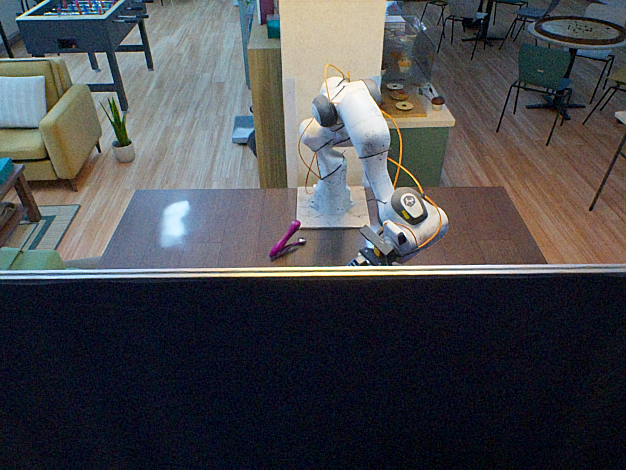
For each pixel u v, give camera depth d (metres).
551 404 0.935
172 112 4.849
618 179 3.861
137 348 0.811
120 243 1.860
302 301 0.748
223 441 0.993
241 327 0.787
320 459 1.049
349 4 1.812
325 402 0.916
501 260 1.785
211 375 0.859
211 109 4.906
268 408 0.934
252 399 0.913
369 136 1.348
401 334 0.800
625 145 4.312
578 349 0.833
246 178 3.867
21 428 0.945
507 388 0.900
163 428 0.966
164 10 7.988
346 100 1.382
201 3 8.363
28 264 1.858
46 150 3.459
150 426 0.964
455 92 5.263
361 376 0.865
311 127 1.781
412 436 0.997
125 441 0.980
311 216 1.975
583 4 8.339
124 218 1.987
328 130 1.777
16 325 0.770
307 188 2.140
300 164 2.217
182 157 4.132
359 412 0.934
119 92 4.668
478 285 0.736
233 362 0.842
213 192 2.140
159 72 5.732
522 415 0.965
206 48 6.438
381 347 0.817
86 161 4.077
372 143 1.356
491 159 4.111
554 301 0.761
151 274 0.738
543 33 4.388
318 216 1.975
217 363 0.840
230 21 7.471
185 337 0.793
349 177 2.276
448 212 2.023
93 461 1.038
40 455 1.007
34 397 0.890
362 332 0.793
